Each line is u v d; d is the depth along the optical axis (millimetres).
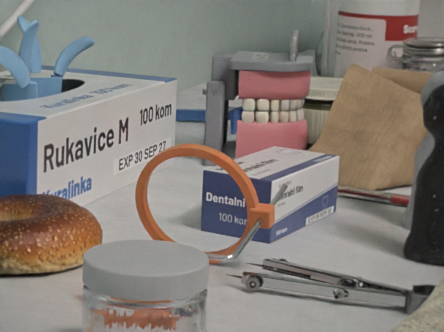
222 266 703
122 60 1203
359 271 703
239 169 677
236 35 1494
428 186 717
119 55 1195
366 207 853
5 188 758
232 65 951
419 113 925
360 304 645
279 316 621
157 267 524
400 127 916
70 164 801
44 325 596
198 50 1384
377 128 921
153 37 1265
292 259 722
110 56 1177
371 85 947
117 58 1192
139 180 700
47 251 664
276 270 684
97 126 832
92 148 829
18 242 661
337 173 829
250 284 654
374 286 649
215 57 974
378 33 1109
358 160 907
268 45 1610
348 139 928
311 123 1050
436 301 581
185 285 520
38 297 637
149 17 1251
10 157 753
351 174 902
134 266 524
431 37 1091
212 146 975
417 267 715
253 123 962
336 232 785
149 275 513
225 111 1007
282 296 653
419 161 789
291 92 960
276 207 753
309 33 1775
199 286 527
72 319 606
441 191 714
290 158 814
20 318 604
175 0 1308
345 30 1126
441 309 569
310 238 769
